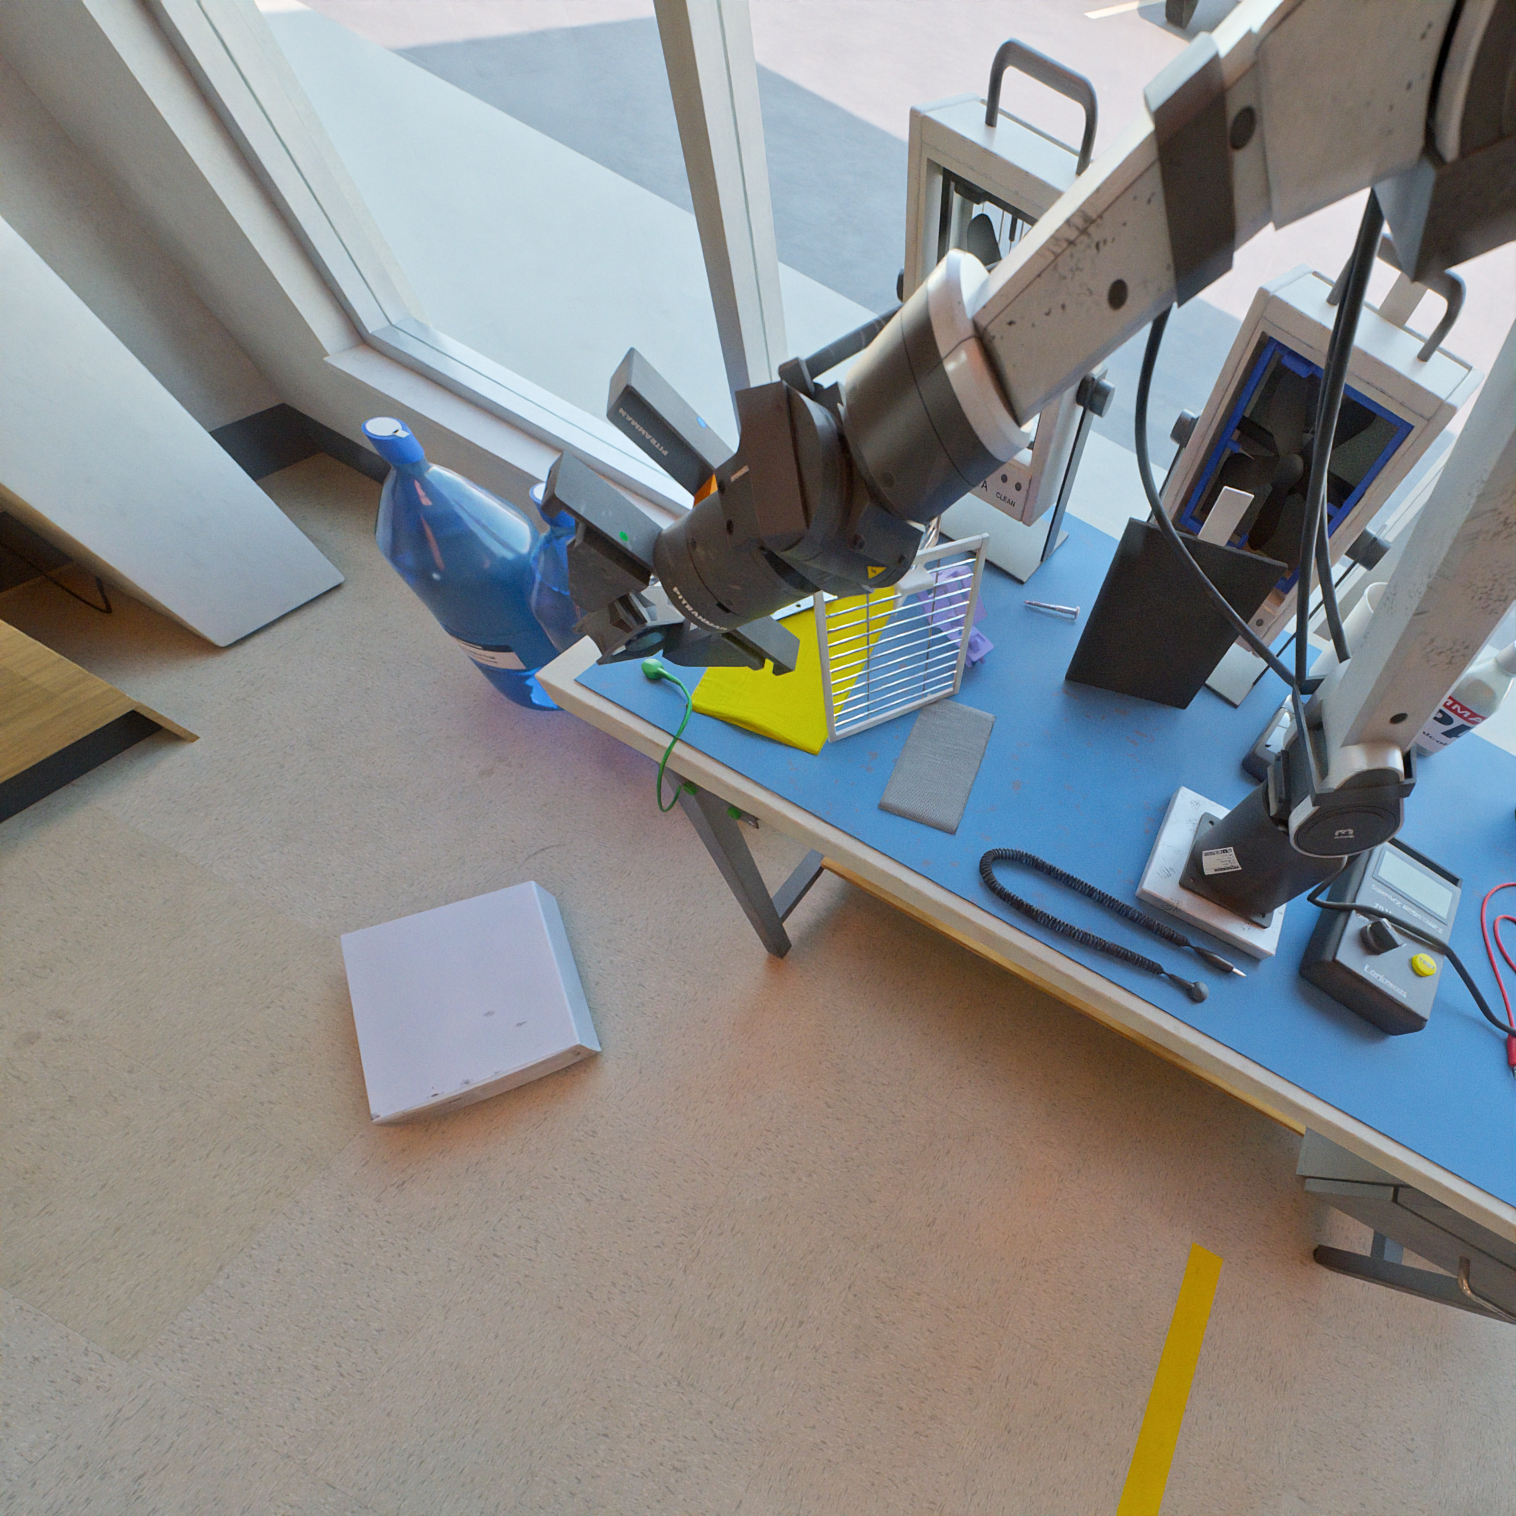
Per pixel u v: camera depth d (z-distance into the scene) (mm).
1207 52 131
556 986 959
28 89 923
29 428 857
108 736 1028
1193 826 477
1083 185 158
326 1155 886
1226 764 536
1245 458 469
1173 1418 973
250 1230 836
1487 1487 1028
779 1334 912
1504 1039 475
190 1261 811
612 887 1135
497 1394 820
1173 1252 1078
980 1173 1064
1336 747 309
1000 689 516
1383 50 120
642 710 434
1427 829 556
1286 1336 1060
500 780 1175
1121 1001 421
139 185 984
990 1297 990
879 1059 1108
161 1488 726
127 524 976
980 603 465
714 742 436
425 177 1952
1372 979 425
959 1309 974
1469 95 115
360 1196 875
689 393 1784
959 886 429
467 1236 882
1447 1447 1041
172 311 1136
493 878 1097
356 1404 789
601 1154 958
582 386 1698
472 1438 798
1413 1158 419
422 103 2131
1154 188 145
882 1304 955
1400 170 134
